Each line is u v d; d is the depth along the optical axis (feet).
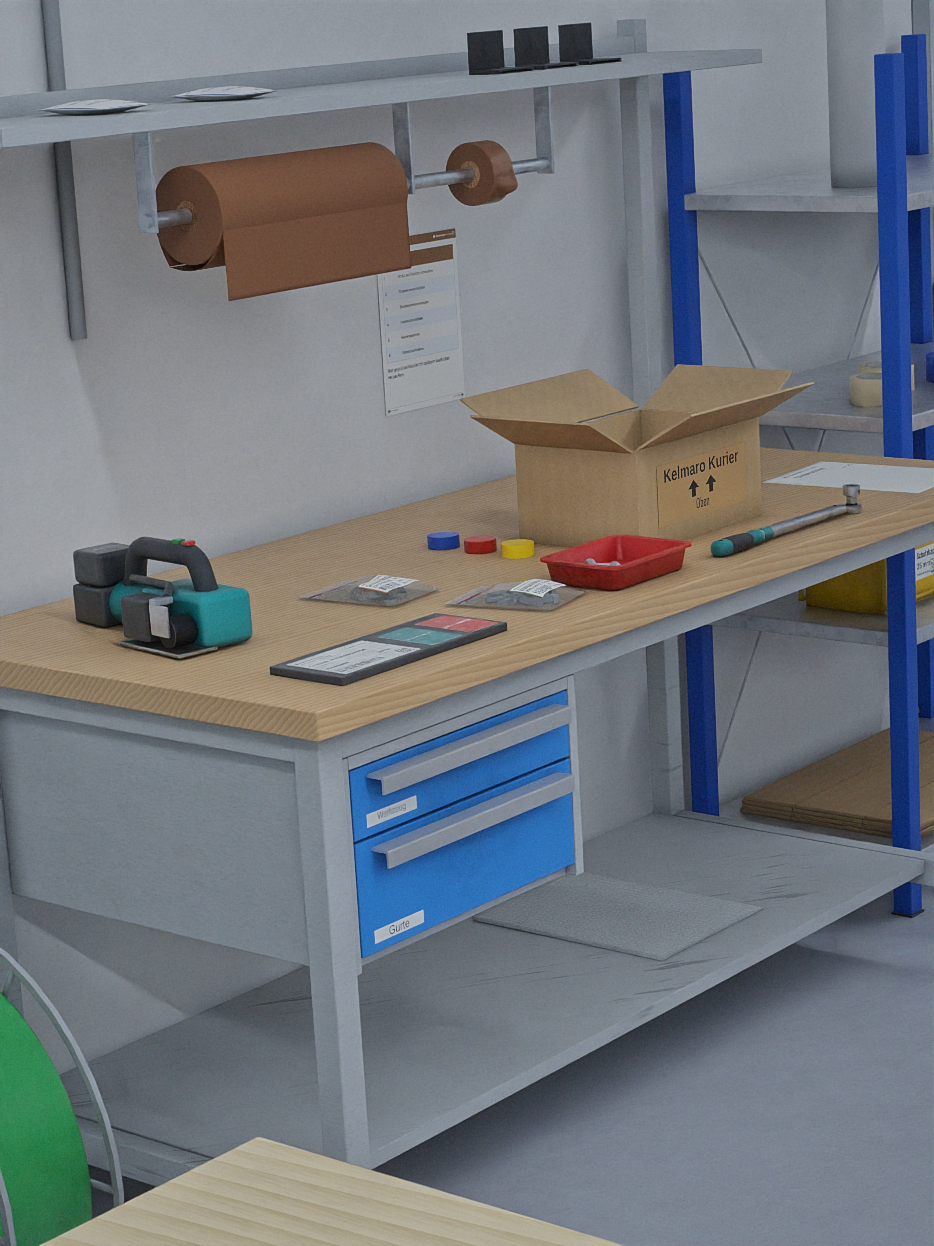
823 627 17.429
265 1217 7.178
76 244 13.762
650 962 15.161
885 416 16.815
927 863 16.594
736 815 18.411
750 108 18.242
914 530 15.361
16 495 13.748
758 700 19.040
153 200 12.837
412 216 15.793
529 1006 14.624
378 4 15.391
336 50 15.171
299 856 12.192
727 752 18.814
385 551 14.616
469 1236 7.006
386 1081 13.745
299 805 11.902
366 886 12.141
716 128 17.972
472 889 12.712
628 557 13.993
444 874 12.546
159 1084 13.866
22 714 13.176
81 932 14.393
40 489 13.865
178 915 12.778
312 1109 13.456
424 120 15.786
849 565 14.879
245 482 14.980
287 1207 7.230
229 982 15.288
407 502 16.017
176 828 12.660
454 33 15.906
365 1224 7.106
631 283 17.184
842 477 15.916
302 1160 7.512
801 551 14.230
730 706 18.784
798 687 19.411
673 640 17.544
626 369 17.495
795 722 19.428
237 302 14.791
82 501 14.089
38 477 13.846
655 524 14.250
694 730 18.237
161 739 12.596
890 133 16.381
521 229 16.553
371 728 12.033
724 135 18.048
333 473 15.509
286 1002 14.878
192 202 13.039
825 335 19.213
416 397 15.969
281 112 13.354
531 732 12.766
